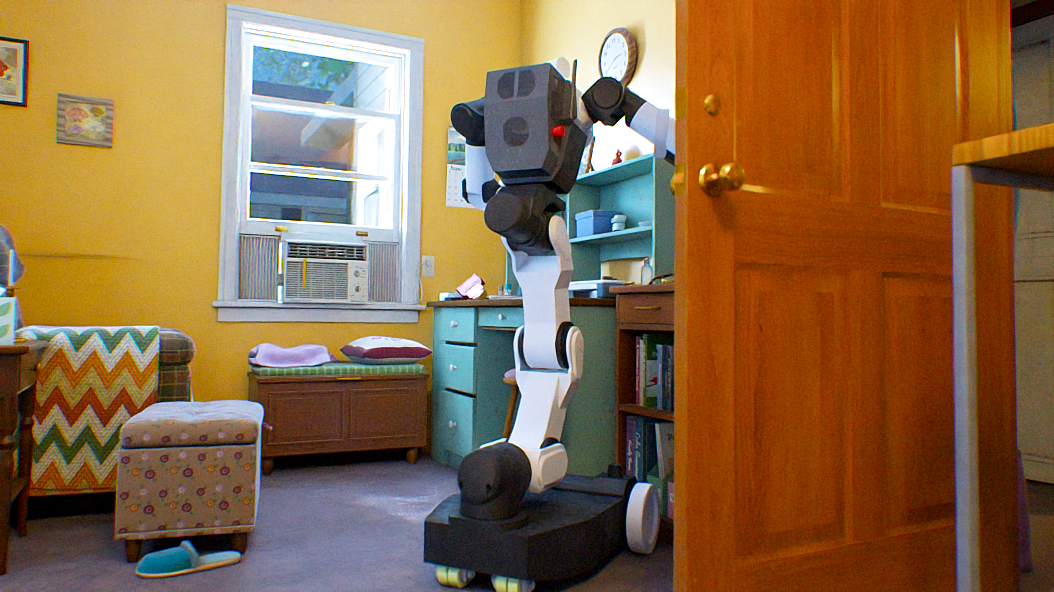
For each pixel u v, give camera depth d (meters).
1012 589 1.852
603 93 2.096
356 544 2.287
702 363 1.375
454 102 4.109
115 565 2.073
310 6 3.785
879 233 1.620
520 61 4.293
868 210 1.606
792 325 1.488
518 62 4.291
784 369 1.474
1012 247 1.919
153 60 3.462
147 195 3.431
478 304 3.133
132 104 3.417
